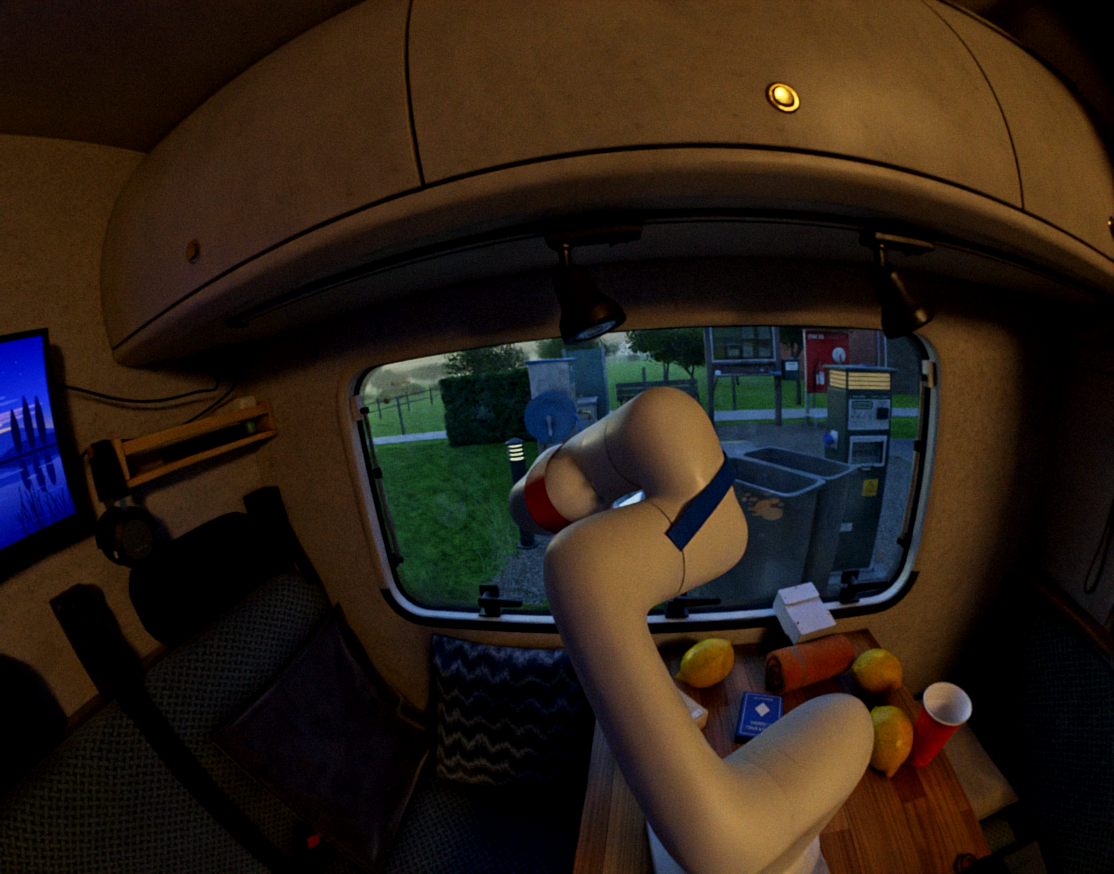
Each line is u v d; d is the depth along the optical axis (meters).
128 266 0.365
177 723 0.420
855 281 0.434
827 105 0.171
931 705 0.315
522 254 0.442
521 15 0.196
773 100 0.184
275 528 0.757
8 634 0.243
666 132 0.225
